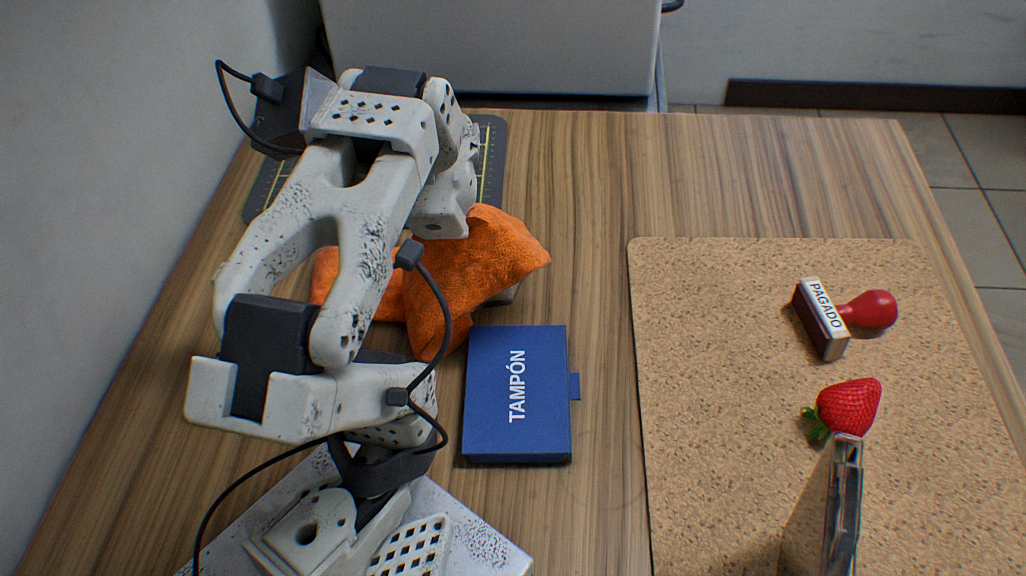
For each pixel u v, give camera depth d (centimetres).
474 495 50.4
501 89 88.4
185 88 67.8
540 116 80.2
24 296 48.4
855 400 49.6
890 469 50.4
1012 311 156.7
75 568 47.3
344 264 29.7
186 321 61.5
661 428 53.1
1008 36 189.7
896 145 75.5
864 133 77.0
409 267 32.0
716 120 79.1
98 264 56.2
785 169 73.2
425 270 32.4
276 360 28.0
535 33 83.0
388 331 60.3
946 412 53.4
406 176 33.0
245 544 39.1
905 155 74.4
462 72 87.2
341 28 84.2
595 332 59.8
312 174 32.9
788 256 64.5
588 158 75.1
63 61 51.2
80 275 54.1
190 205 69.6
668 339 58.6
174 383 57.2
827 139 76.4
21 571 47.2
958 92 201.0
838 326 55.2
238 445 53.4
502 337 57.6
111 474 52.0
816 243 65.5
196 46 69.4
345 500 40.6
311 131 33.8
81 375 54.6
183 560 47.6
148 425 54.7
